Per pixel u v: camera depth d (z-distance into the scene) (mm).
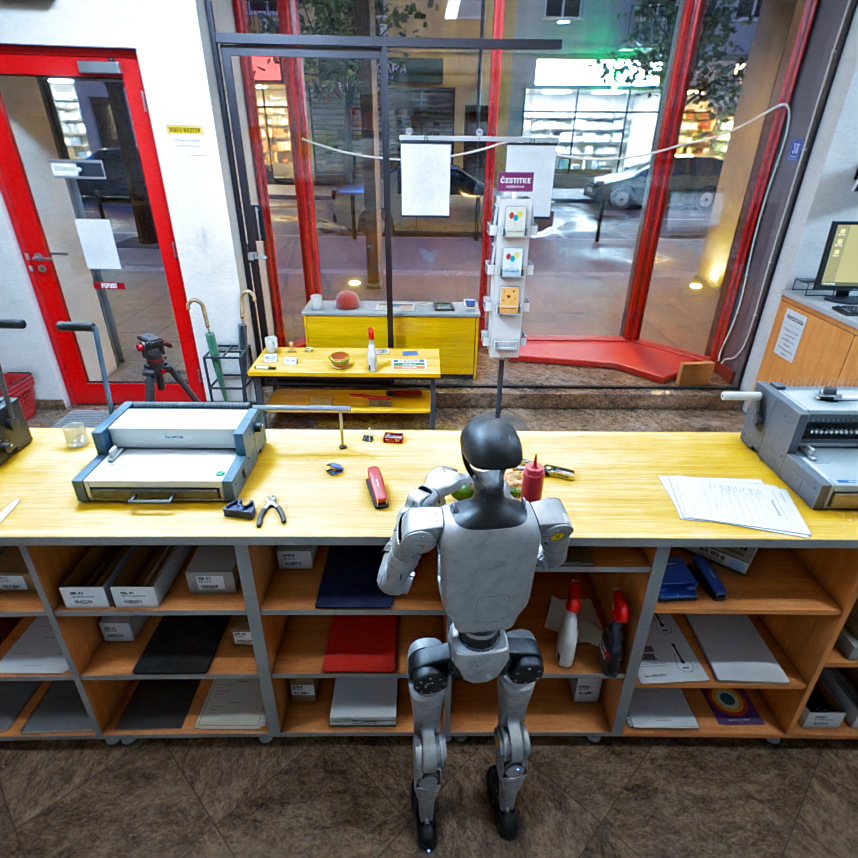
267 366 3542
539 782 1780
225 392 3802
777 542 1442
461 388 4160
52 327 3839
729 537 1439
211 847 1615
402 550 1145
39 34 3029
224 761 1827
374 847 1617
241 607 1580
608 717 1862
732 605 1599
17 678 1686
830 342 3273
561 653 1704
